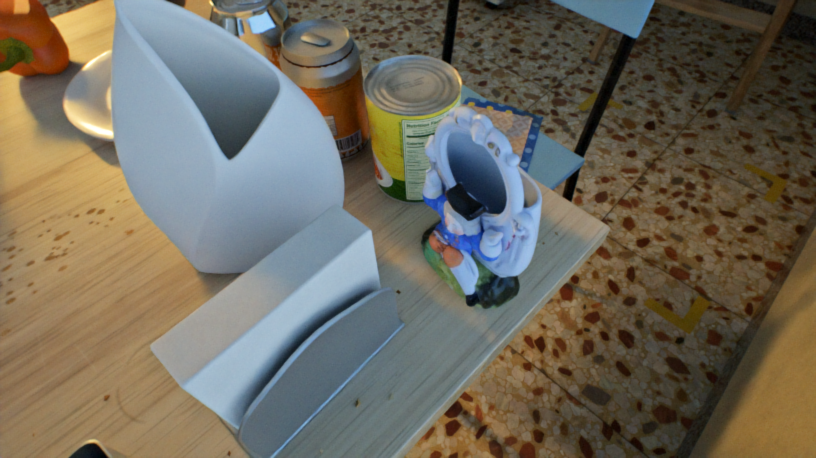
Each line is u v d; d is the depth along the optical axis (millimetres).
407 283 365
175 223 315
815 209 1331
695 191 1393
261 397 237
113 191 426
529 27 1943
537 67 1775
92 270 376
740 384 894
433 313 349
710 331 1126
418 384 317
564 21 1966
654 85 1699
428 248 366
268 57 398
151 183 294
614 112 1613
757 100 1639
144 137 271
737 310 1159
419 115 332
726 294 1185
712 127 1560
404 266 374
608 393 1040
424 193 329
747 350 999
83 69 511
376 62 1807
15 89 517
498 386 1052
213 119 334
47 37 504
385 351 332
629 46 692
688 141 1521
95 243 391
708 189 1397
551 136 1544
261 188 292
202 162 268
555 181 805
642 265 1240
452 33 942
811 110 1603
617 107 1628
